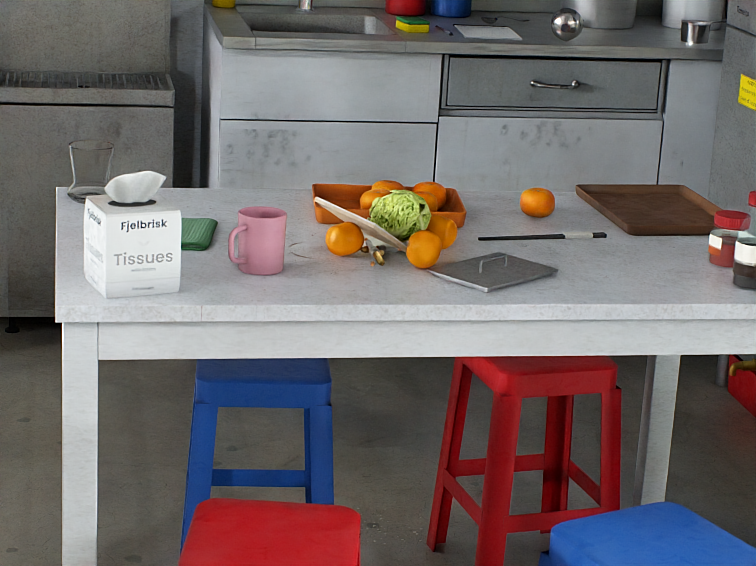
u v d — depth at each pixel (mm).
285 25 4632
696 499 3734
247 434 3960
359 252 2738
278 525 2420
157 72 4643
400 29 4436
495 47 4301
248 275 2583
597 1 4626
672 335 2582
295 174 4331
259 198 3044
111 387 4208
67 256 2629
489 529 3153
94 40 4588
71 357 2428
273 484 3314
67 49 4583
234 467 3770
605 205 3113
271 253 2576
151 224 2430
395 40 4256
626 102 4428
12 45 4555
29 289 4502
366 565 3340
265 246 2569
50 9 4544
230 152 4285
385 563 3353
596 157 4458
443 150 4380
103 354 2434
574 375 3131
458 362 3300
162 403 4122
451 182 4410
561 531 2448
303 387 2992
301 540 2377
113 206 2444
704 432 4125
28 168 4408
